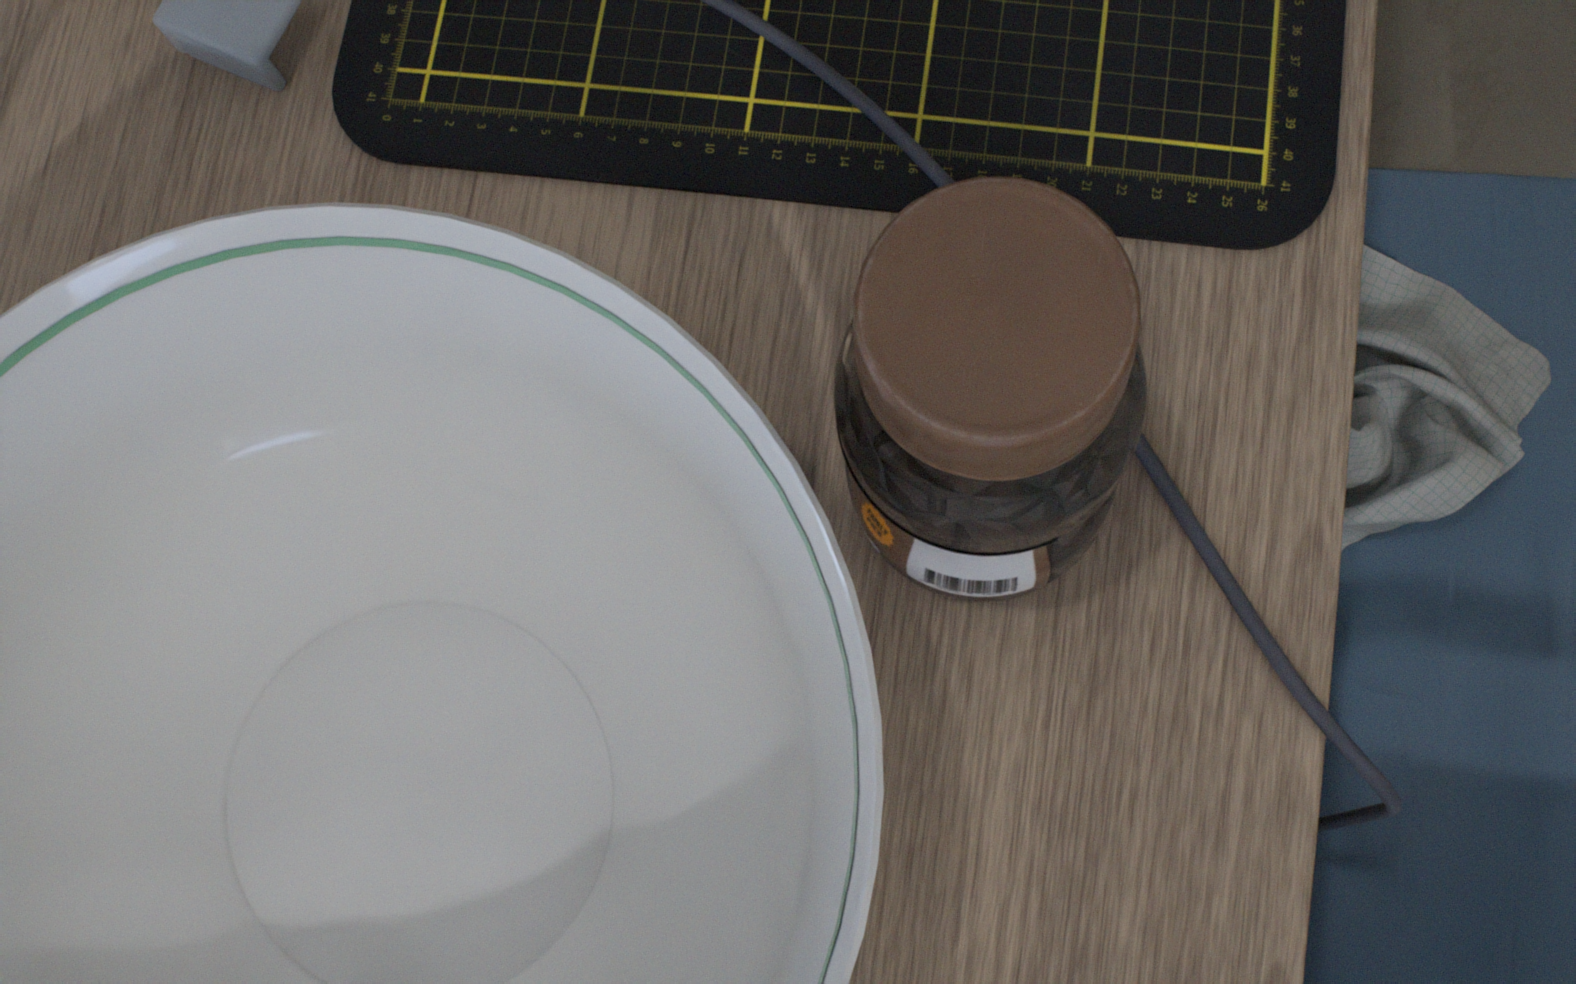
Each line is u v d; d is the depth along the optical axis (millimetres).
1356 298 483
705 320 499
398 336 439
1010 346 342
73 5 545
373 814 470
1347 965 709
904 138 501
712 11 519
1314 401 477
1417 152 1262
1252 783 456
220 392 449
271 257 410
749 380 494
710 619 445
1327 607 464
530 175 514
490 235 391
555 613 471
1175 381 482
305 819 471
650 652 457
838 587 367
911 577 462
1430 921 709
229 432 458
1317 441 475
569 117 515
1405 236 778
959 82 506
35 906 442
